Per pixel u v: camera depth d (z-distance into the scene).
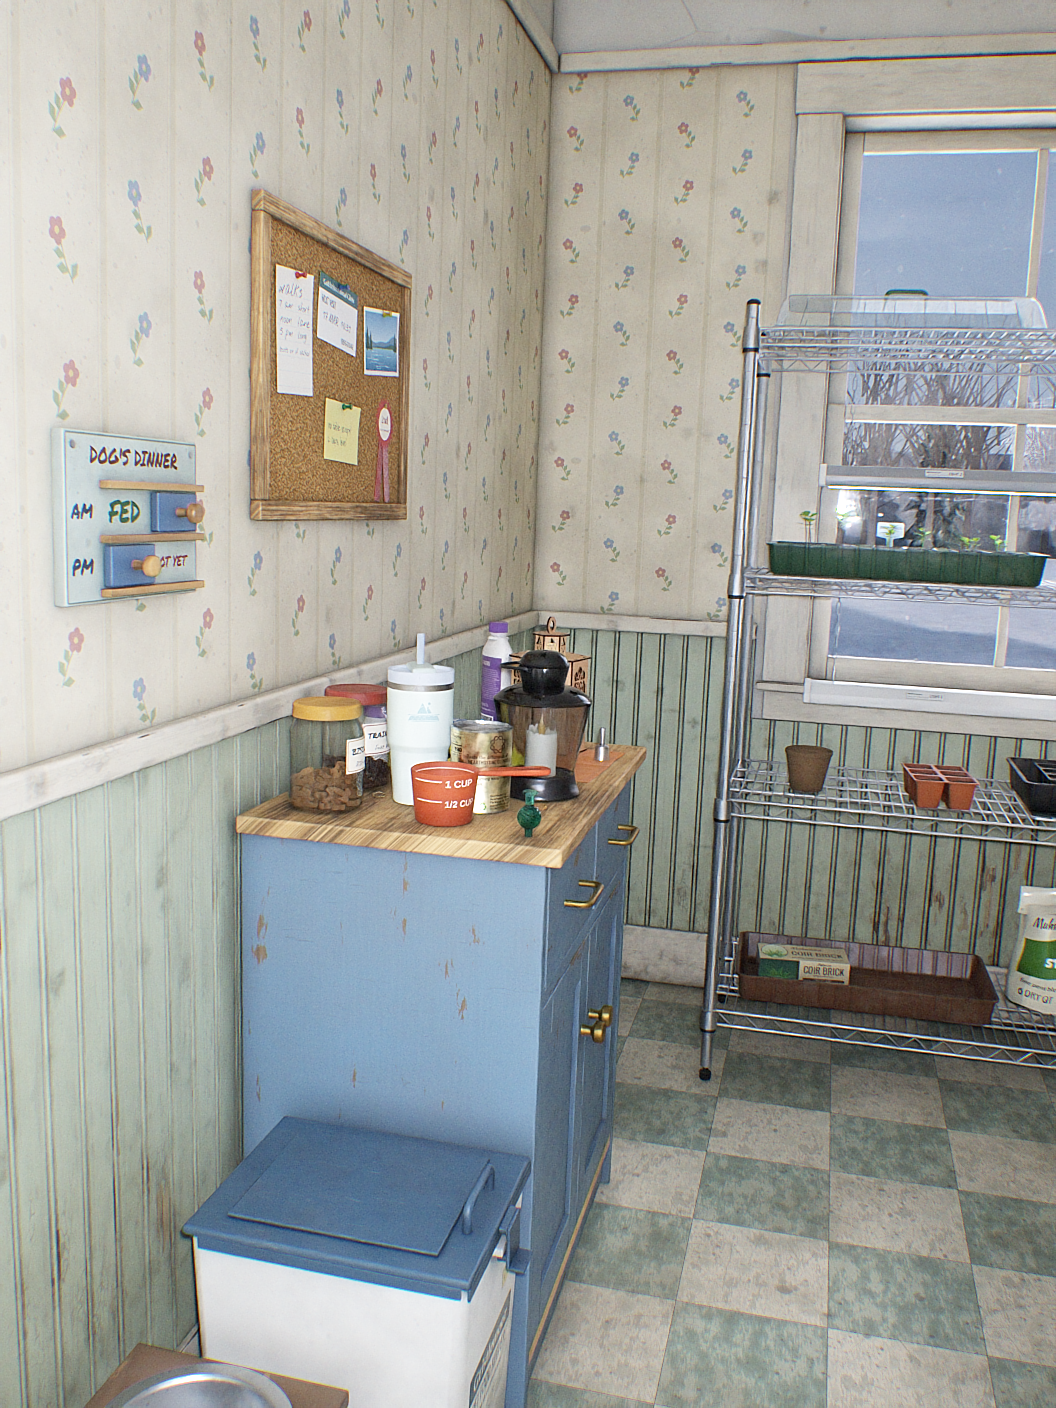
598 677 3.021
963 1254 1.975
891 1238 2.014
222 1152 1.568
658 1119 2.391
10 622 1.095
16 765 1.119
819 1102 2.483
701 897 3.039
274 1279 1.282
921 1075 2.619
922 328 2.253
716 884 2.495
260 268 1.482
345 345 1.762
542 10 2.720
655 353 2.880
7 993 1.117
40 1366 1.205
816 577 2.470
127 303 1.236
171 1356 1.285
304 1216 1.313
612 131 2.829
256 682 1.587
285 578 1.649
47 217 1.100
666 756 3.009
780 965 2.702
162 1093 1.406
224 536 1.474
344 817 1.520
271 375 1.544
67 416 1.154
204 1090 1.509
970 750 2.829
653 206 2.831
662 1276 1.894
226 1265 1.294
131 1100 1.342
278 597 1.632
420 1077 1.516
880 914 2.936
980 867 2.863
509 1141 1.500
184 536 1.332
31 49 1.058
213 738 1.438
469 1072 1.499
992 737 2.813
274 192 1.530
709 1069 2.616
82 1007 1.240
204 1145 1.518
